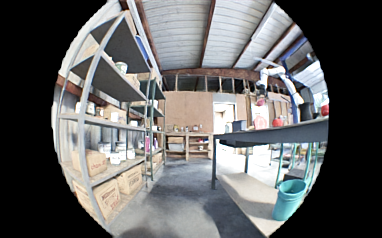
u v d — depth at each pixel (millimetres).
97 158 568
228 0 1567
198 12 2133
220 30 2821
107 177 576
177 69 4833
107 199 519
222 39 3264
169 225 651
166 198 1190
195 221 735
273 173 1602
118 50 1030
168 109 4405
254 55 3982
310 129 190
